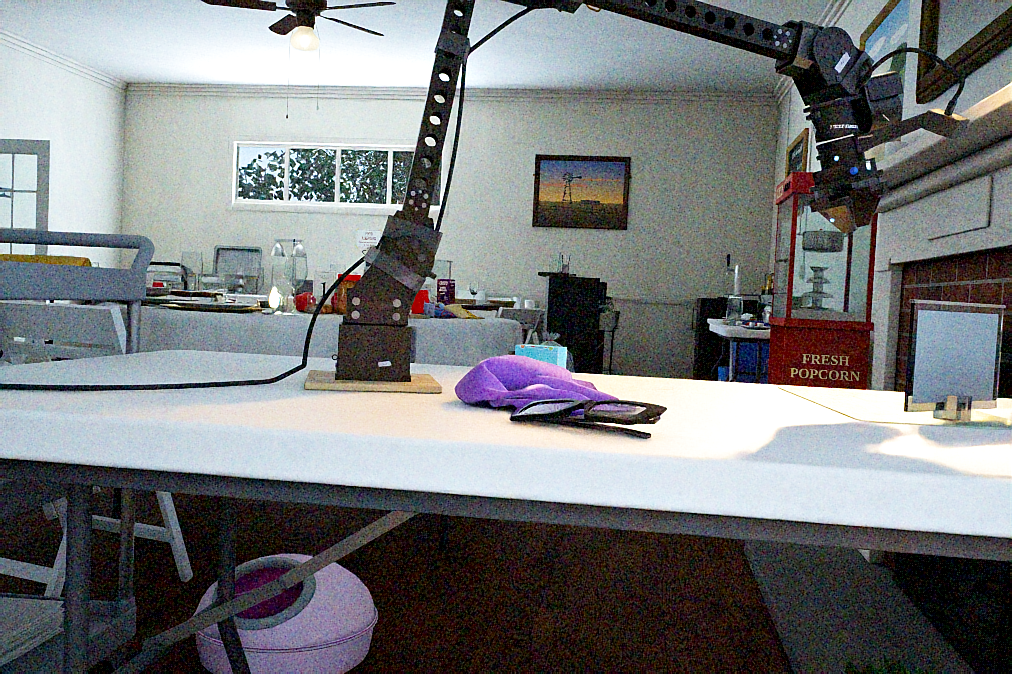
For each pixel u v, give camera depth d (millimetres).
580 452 721
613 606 2577
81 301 9764
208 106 10230
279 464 755
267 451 756
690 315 9564
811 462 711
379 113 9955
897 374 2926
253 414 826
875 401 1214
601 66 8556
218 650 1925
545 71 8846
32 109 8828
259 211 10191
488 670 2096
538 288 9780
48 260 1738
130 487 835
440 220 1172
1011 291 2058
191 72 9609
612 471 716
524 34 7636
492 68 8829
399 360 1095
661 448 744
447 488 736
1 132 8423
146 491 3702
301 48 6020
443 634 2304
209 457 764
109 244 1894
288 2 5843
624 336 9669
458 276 9899
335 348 2751
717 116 9449
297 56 8728
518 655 2192
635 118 9568
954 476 685
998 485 677
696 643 2325
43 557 2774
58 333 2406
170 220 10345
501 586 2707
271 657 1896
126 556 1831
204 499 3613
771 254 9320
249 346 2722
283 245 10166
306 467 752
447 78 9327
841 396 1262
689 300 9540
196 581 2620
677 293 9574
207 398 924
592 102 9620
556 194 9703
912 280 2819
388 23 7508
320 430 755
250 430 759
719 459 709
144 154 10360
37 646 1691
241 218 10224
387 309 1092
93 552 2848
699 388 1301
